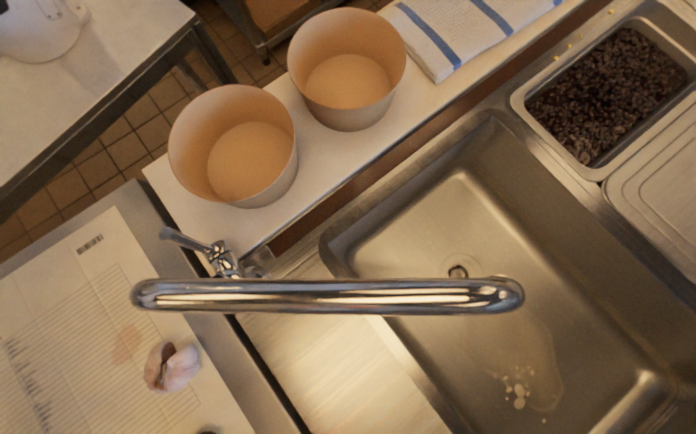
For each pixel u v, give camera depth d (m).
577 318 0.518
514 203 0.515
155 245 0.388
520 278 0.534
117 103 0.558
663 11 0.467
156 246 0.388
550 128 0.465
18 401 0.348
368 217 0.430
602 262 0.430
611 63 0.486
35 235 1.325
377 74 0.433
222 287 0.152
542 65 0.442
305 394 0.347
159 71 0.584
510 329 0.515
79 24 0.556
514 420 0.484
